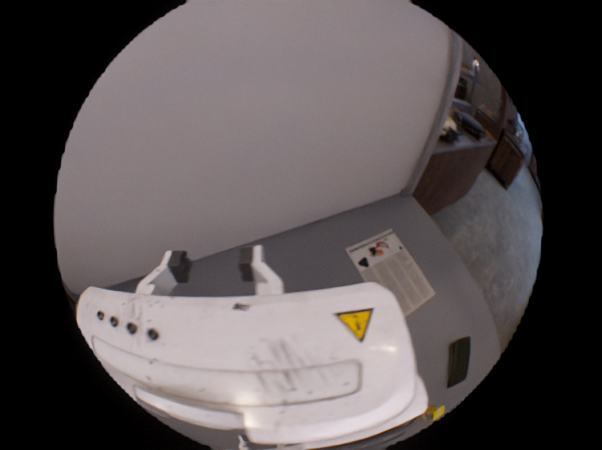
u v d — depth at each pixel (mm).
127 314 76
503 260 1467
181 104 302
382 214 803
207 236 598
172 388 53
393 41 328
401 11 243
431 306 570
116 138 272
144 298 87
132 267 543
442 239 735
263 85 344
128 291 552
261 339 77
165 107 290
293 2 216
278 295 97
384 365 65
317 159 550
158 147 340
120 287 554
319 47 313
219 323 82
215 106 338
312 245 711
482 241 1625
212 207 525
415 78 433
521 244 1583
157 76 237
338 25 278
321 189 651
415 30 298
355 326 81
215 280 618
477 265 1459
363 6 239
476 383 313
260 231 687
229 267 649
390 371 62
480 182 2251
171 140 345
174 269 122
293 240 720
